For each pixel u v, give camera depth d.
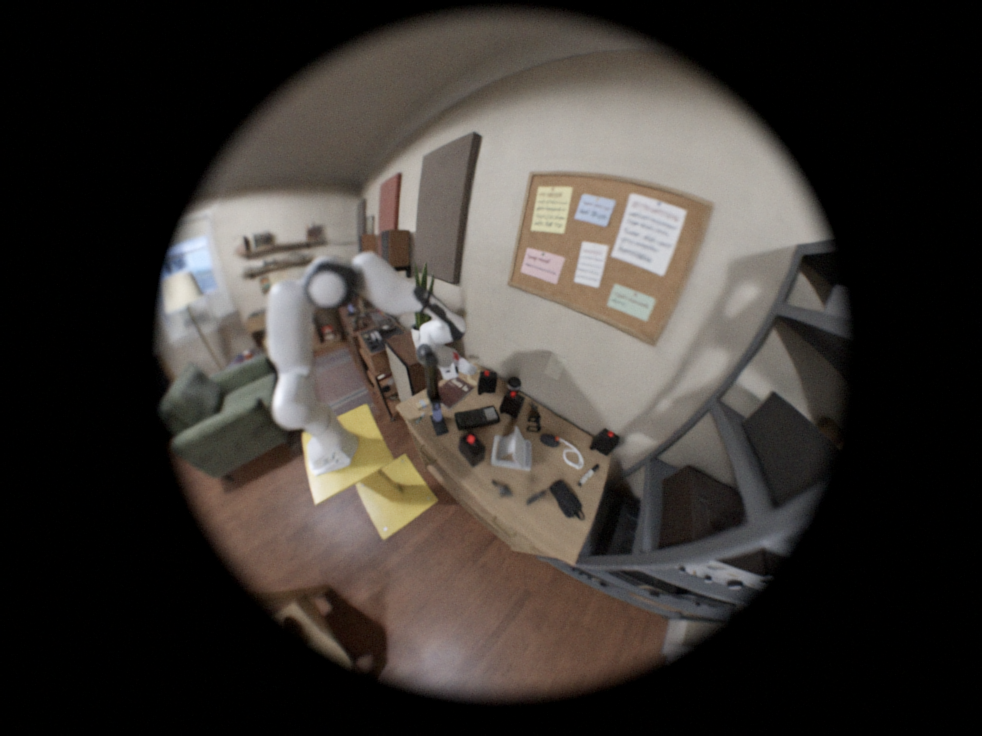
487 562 0.666
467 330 1.007
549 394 0.806
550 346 0.715
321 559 0.366
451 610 0.390
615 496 0.689
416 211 0.921
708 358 0.351
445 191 0.672
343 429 0.459
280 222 0.915
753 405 0.257
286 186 0.740
